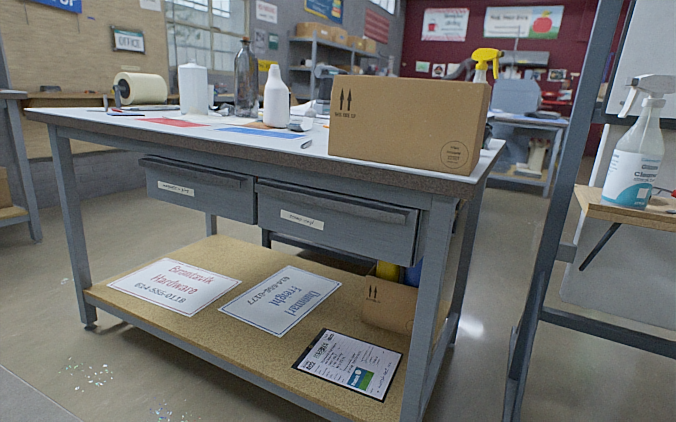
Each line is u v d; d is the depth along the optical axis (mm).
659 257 1104
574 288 1228
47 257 2110
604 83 7567
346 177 784
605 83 7560
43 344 1451
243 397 1275
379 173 747
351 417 1005
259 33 4565
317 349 1239
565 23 7620
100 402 1216
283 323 1362
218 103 4199
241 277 1660
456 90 667
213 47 4003
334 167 789
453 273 2279
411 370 877
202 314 1380
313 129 1252
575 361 1574
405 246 805
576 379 1472
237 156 899
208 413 1204
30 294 1760
